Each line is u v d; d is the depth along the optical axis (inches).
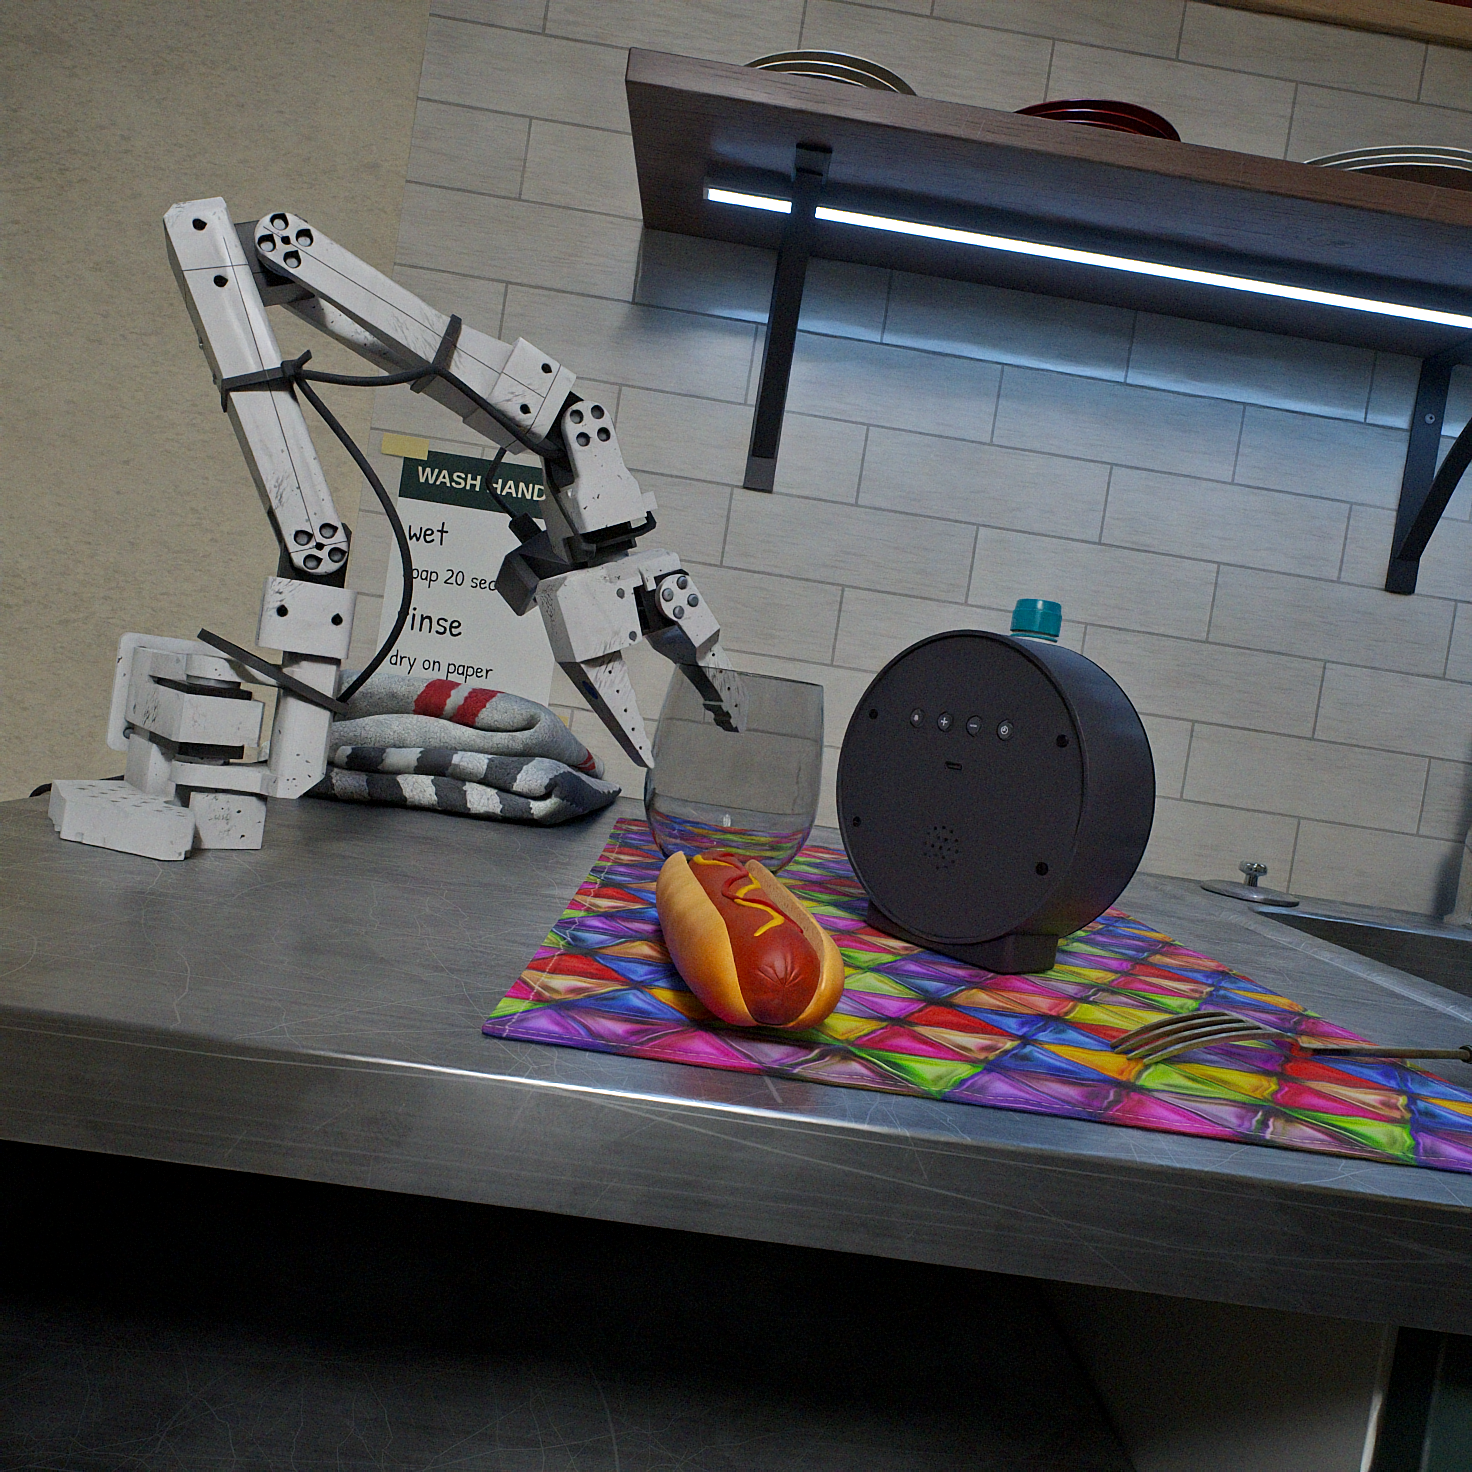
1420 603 33.82
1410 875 34.07
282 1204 20.48
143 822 15.37
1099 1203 9.43
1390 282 28.85
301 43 32.67
